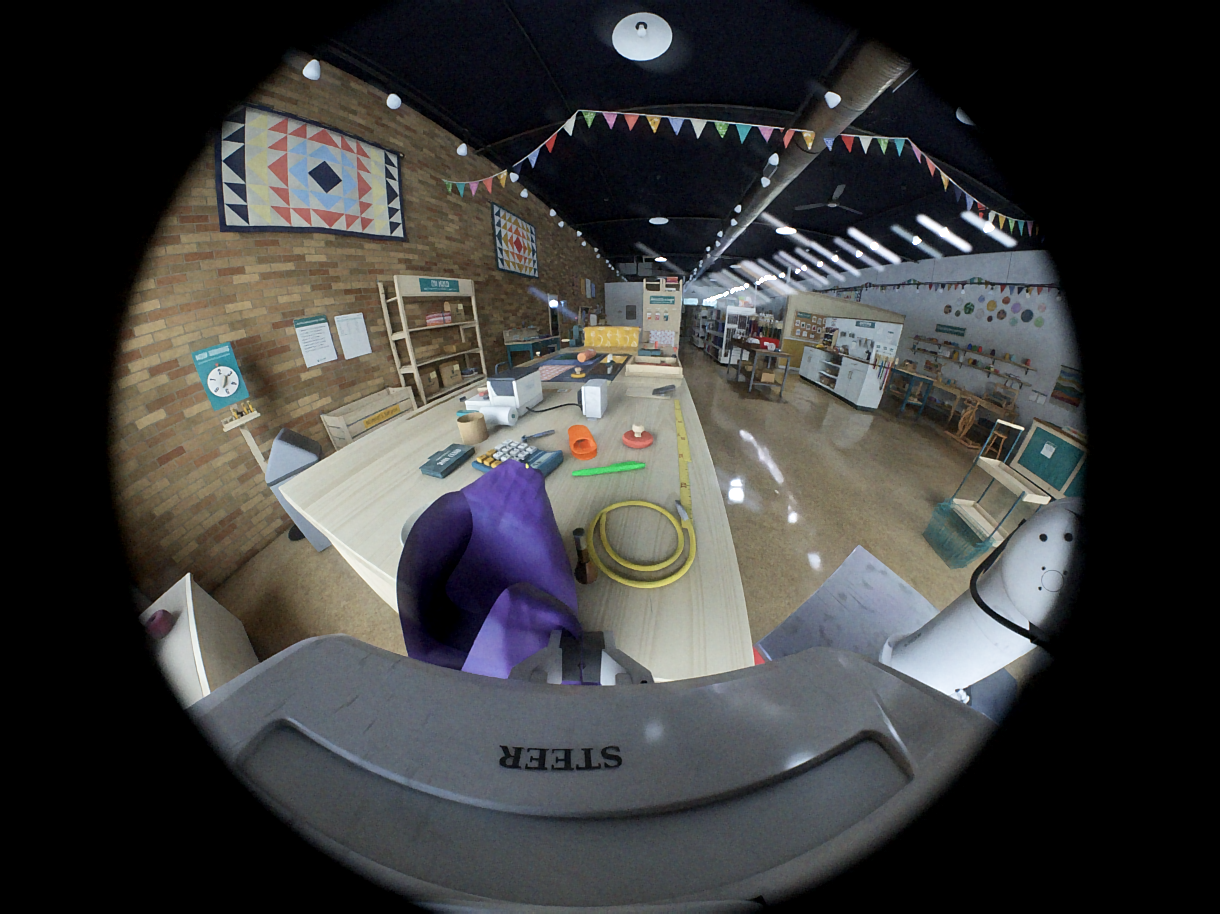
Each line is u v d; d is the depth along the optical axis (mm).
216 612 375
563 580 187
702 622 208
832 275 7613
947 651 95
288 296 1077
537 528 198
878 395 3108
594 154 2833
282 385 1188
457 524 190
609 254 9566
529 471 224
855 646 205
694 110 1673
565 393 907
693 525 327
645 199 4478
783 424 2794
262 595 744
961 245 1829
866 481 1650
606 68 1204
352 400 1837
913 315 4043
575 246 6801
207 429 672
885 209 2311
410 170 1656
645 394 851
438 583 176
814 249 5625
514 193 3507
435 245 2372
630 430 571
